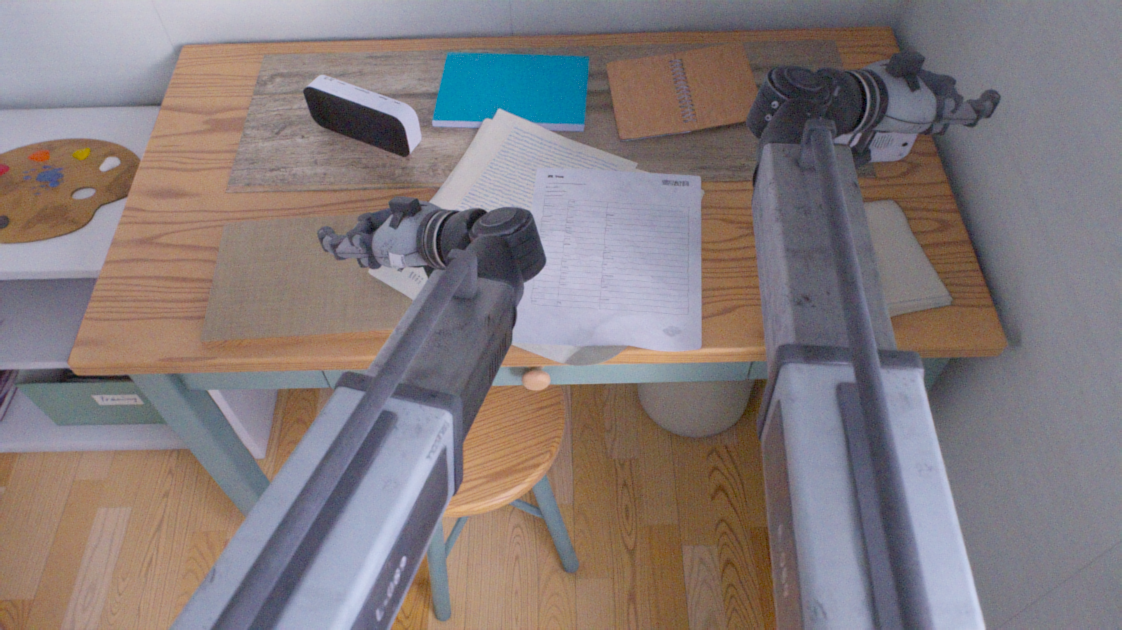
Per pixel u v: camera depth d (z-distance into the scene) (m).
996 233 1.032
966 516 1.125
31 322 1.514
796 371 0.526
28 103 1.437
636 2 1.288
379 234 0.869
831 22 1.320
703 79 1.213
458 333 0.652
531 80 1.233
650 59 1.251
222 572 0.466
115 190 1.310
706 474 1.696
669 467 1.707
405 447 0.546
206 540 1.646
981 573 1.087
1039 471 0.948
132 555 1.633
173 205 1.131
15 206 1.297
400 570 0.526
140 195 1.142
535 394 1.277
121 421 1.690
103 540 1.651
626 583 1.578
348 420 0.523
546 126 1.185
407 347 0.579
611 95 1.218
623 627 1.534
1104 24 0.818
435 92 1.241
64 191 1.312
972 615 0.420
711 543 1.617
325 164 1.164
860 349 0.499
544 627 1.537
